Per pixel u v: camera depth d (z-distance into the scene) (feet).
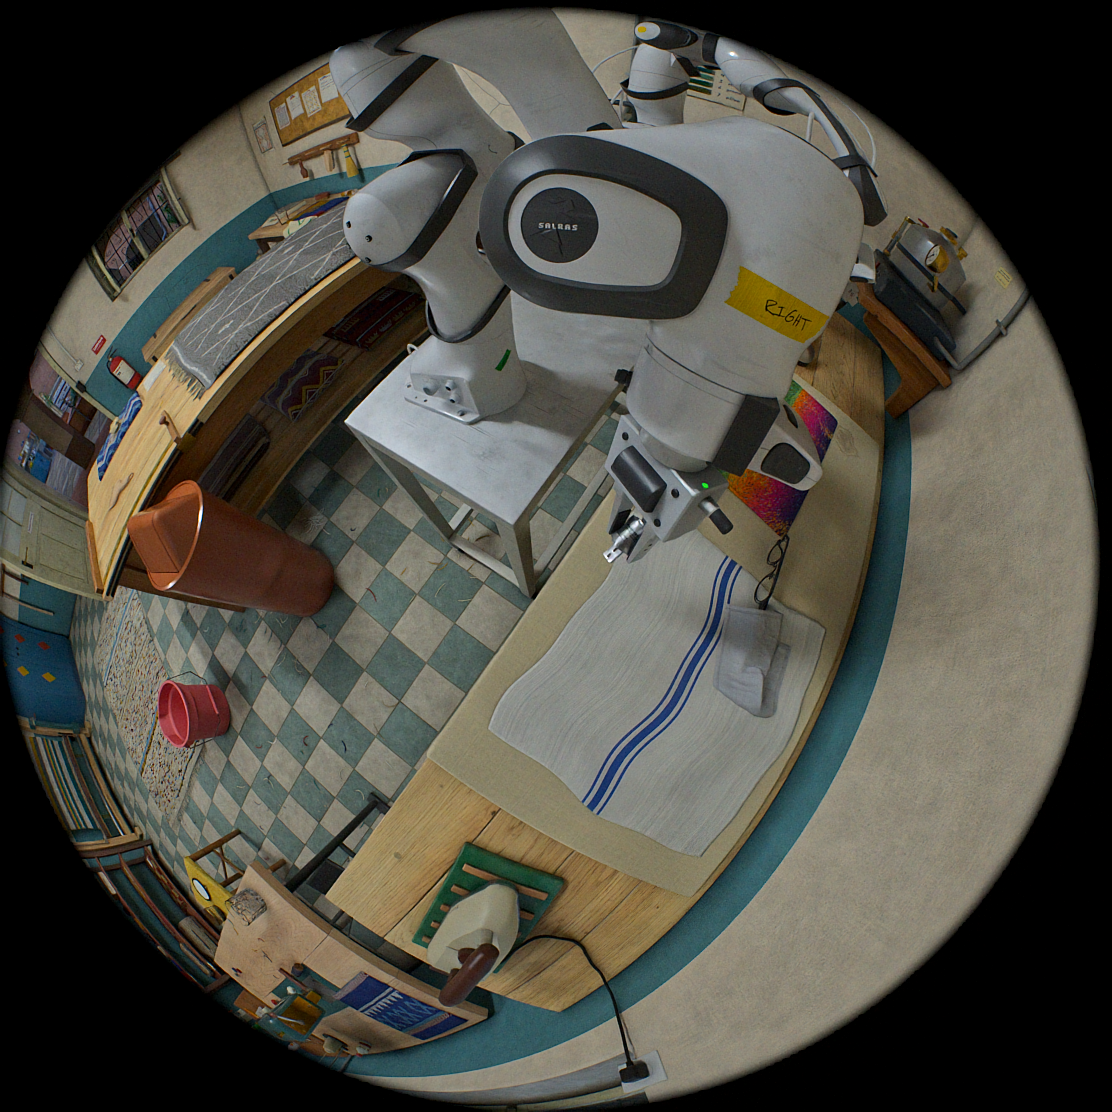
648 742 1.372
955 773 0.470
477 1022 1.062
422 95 0.296
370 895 1.151
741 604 1.525
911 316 1.083
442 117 0.415
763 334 0.362
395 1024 0.872
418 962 2.299
